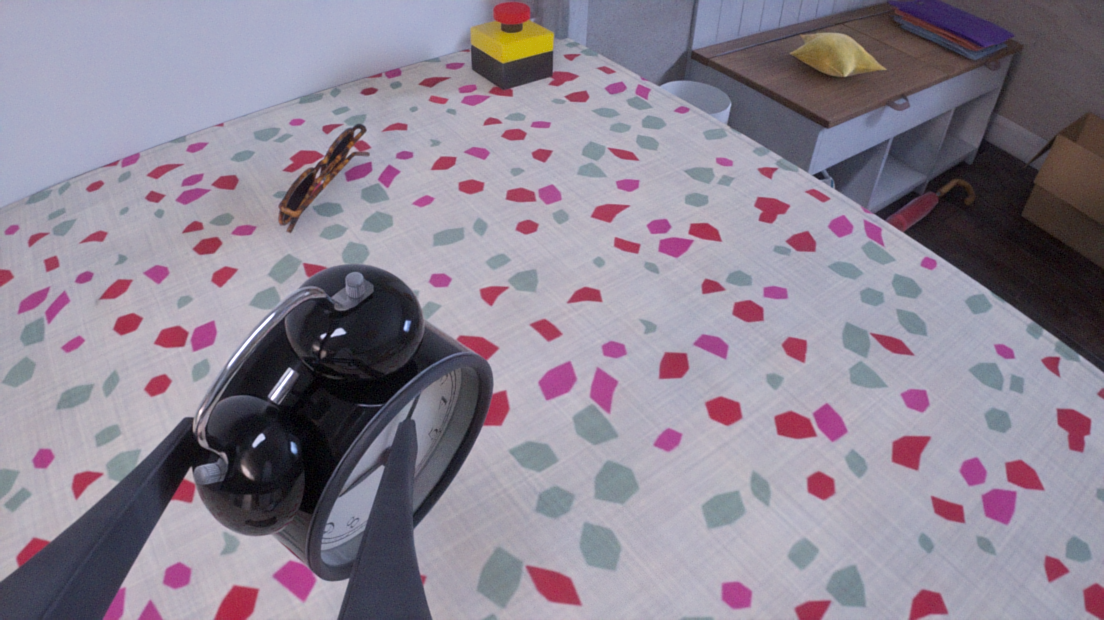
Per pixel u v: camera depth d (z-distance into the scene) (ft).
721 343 1.649
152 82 2.130
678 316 1.711
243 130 2.331
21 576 0.452
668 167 2.196
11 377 1.492
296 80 2.457
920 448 1.432
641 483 1.368
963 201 6.838
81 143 2.084
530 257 1.858
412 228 1.937
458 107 2.449
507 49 2.447
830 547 1.266
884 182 6.577
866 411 1.506
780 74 5.248
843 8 6.452
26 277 1.758
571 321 1.690
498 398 1.515
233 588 1.170
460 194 2.059
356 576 0.492
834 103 4.936
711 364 1.600
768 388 1.551
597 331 1.668
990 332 1.697
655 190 2.100
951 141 7.300
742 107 5.351
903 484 1.366
